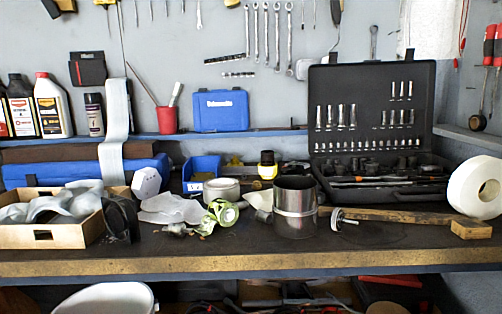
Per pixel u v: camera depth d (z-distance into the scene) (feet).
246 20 3.544
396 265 1.950
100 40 3.655
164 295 3.974
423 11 3.653
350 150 3.654
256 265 1.955
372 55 3.652
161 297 3.982
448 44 3.710
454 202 2.227
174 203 2.670
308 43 3.652
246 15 3.530
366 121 3.596
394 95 3.505
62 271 1.973
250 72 3.724
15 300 2.902
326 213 2.383
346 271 2.095
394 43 3.647
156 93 3.800
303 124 3.817
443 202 2.571
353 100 3.557
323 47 3.662
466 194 2.164
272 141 4.049
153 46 3.668
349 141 3.637
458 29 3.539
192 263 1.954
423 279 4.464
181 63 3.713
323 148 3.611
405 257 1.936
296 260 1.945
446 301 3.949
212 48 3.670
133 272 1.972
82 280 2.123
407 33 3.713
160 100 3.820
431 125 3.499
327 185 2.718
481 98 3.002
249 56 3.667
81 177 3.083
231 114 3.680
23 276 1.984
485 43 2.875
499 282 3.081
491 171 2.147
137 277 2.115
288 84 3.766
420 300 3.606
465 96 3.321
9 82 3.589
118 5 3.562
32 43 3.667
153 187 2.939
